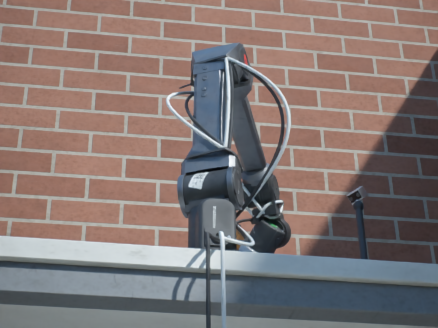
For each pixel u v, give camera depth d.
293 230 2.557
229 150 1.275
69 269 1.111
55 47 2.766
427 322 1.190
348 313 1.159
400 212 2.646
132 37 2.834
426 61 2.976
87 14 2.854
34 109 2.635
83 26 2.826
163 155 2.621
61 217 2.464
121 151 2.606
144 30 2.856
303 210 2.598
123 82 2.737
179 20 2.901
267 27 2.944
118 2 2.901
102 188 2.532
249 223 2.547
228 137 1.289
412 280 1.178
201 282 1.134
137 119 2.673
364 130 2.785
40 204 2.475
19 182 2.501
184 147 2.647
